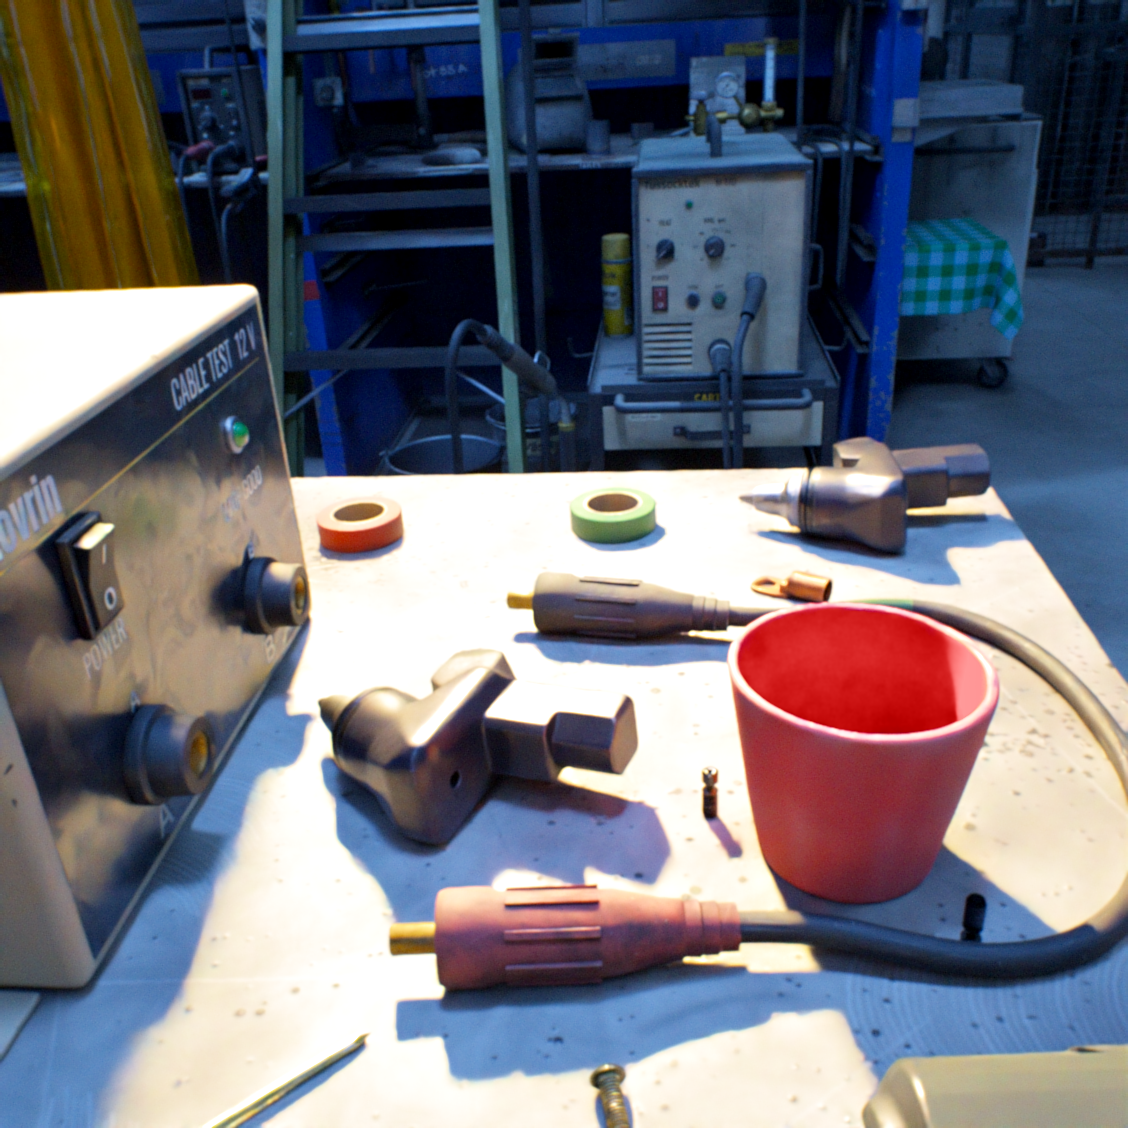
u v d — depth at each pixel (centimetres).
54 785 41.2
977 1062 31.3
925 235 320.9
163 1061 40.8
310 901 47.9
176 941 46.2
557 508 85.2
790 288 194.3
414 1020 41.9
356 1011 42.4
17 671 38.9
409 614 71.0
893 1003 41.3
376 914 47.0
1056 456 320.8
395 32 215.4
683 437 205.8
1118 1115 29.1
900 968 42.8
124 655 46.6
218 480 56.4
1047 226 637.2
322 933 46.2
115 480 45.9
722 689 61.2
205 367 55.0
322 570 77.6
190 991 43.7
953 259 308.7
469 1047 40.6
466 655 55.9
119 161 315.1
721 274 194.2
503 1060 40.0
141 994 43.7
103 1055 41.2
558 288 375.5
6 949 42.7
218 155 269.3
